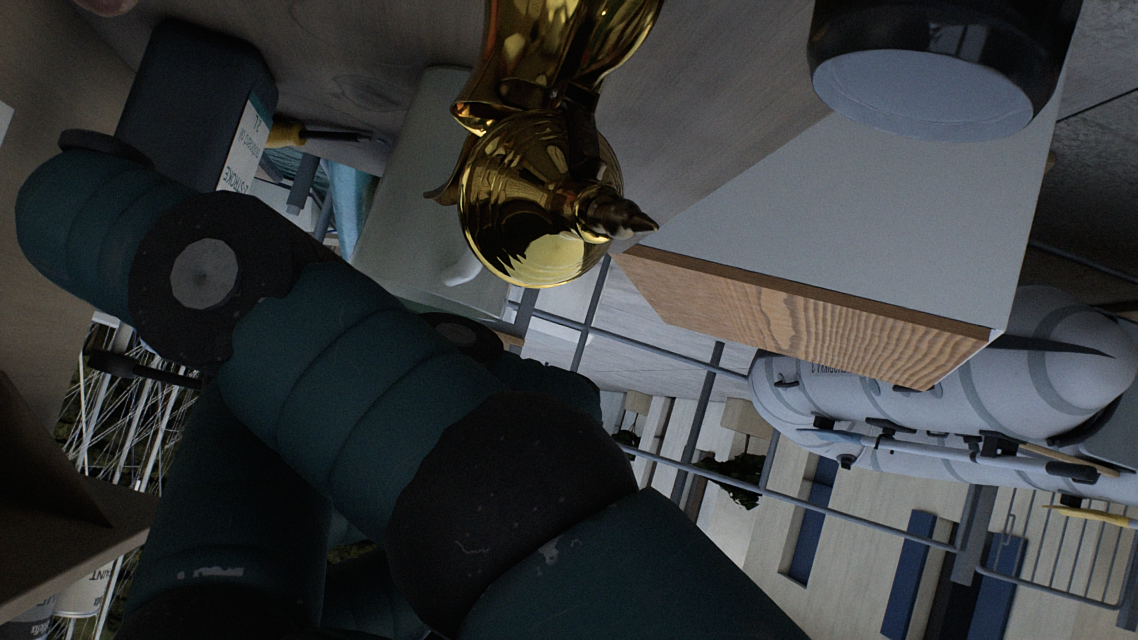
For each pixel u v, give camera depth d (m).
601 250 0.323
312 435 0.079
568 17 0.337
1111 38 1.926
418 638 0.139
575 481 0.073
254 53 0.758
